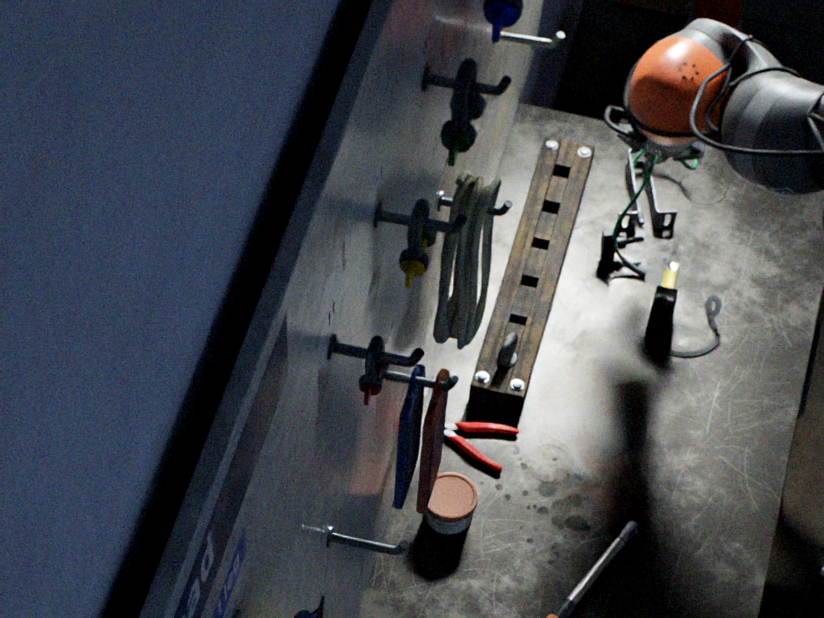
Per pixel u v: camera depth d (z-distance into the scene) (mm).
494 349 2747
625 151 2992
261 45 1338
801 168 2229
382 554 2631
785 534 3638
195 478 1334
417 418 2161
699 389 2770
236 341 1504
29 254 958
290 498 1675
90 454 1164
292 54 1444
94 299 1090
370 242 1762
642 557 2631
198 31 1167
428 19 1772
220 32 1219
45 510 1099
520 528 2653
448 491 2613
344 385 1825
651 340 2813
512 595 2600
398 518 2659
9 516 1034
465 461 2706
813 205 2941
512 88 2716
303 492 1739
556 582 2611
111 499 1241
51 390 1052
